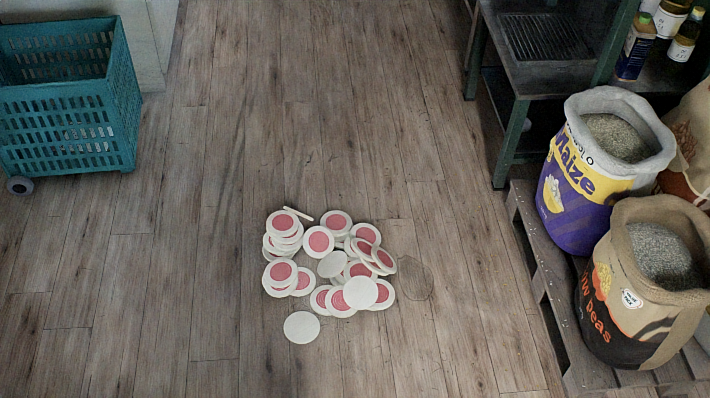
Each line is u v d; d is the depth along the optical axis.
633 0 1.641
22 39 2.041
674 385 1.619
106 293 1.842
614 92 1.712
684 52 1.868
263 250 1.954
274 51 2.639
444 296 1.878
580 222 1.720
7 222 2.000
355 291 1.829
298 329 1.777
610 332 1.508
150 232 1.996
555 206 1.790
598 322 1.549
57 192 2.090
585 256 1.837
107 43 2.103
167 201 2.082
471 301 1.870
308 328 1.780
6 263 1.897
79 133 1.954
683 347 1.648
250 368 1.705
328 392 1.669
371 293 1.824
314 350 1.748
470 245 2.007
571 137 1.687
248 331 1.779
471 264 1.958
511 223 2.056
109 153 2.033
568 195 1.710
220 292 1.860
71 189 2.101
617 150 1.666
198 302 1.835
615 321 1.481
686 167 1.682
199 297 1.846
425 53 2.666
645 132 1.692
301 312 1.813
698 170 1.647
